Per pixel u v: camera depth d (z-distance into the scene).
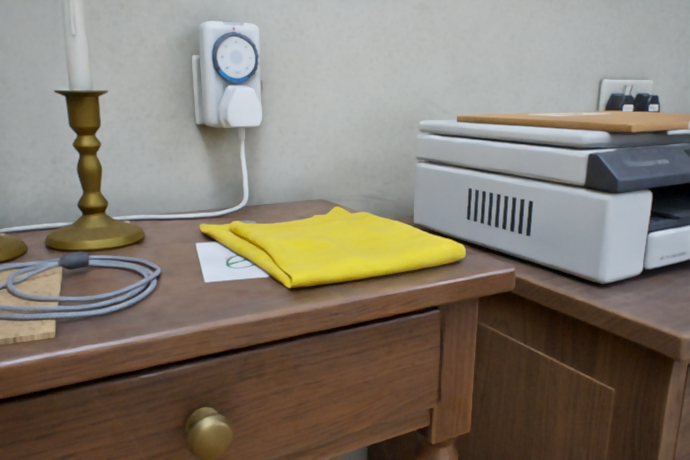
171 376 0.413
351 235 0.588
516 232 0.669
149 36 0.707
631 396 0.537
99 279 0.481
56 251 0.563
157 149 0.739
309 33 0.804
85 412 0.389
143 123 0.724
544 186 0.629
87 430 0.392
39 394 0.375
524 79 1.012
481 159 0.703
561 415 0.611
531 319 0.635
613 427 0.558
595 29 1.068
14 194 0.673
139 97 0.716
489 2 0.940
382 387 0.510
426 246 0.521
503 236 0.687
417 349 0.520
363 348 0.491
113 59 0.693
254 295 0.446
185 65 0.734
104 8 0.677
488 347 0.699
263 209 0.764
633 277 0.625
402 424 0.536
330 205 0.794
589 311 0.555
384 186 0.918
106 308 0.406
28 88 0.658
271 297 0.442
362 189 0.900
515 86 1.005
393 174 0.922
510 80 0.997
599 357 0.563
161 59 0.719
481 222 0.715
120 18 0.687
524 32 0.989
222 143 0.778
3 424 0.366
